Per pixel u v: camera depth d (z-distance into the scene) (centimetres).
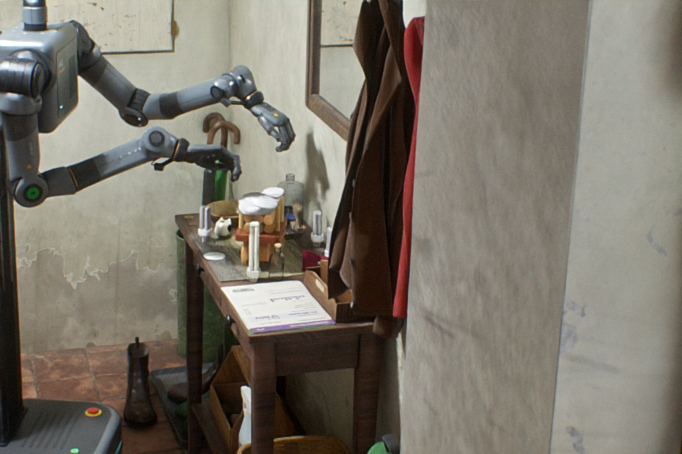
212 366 467.4
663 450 157.9
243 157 475.7
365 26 298.2
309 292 351.4
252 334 325.0
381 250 306.8
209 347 493.7
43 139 475.7
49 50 341.8
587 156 142.2
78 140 479.6
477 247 168.5
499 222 161.8
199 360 416.6
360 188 303.9
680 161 145.8
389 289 309.1
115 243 496.0
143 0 469.5
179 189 497.0
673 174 146.1
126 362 494.4
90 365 491.7
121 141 484.4
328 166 379.8
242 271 363.0
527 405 157.9
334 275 321.8
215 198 489.4
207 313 489.1
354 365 339.7
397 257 309.3
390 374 341.1
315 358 335.7
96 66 379.7
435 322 183.5
